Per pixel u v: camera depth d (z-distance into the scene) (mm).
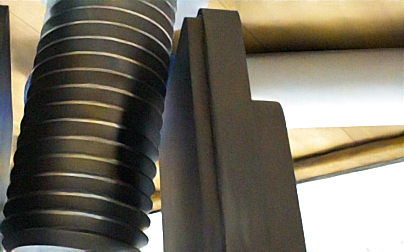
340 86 152
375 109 153
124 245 90
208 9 98
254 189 81
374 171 209
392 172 208
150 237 286
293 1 148
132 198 94
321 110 155
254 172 83
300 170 217
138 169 98
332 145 208
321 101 154
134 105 98
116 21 102
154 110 100
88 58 97
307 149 212
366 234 261
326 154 212
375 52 155
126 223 91
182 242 92
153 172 100
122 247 90
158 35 105
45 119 96
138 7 103
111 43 99
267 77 157
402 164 203
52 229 87
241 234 78
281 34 160
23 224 90
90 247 88
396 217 242
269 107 100
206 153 85
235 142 85
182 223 93
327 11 150
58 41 99
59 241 87
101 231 90
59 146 93
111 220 89
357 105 153
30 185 92
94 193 90
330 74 153
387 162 205
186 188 91
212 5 152
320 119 157
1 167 98
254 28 158
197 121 87
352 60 154
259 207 80
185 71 96
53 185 91
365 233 260
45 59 99
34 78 103
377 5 146
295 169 218
